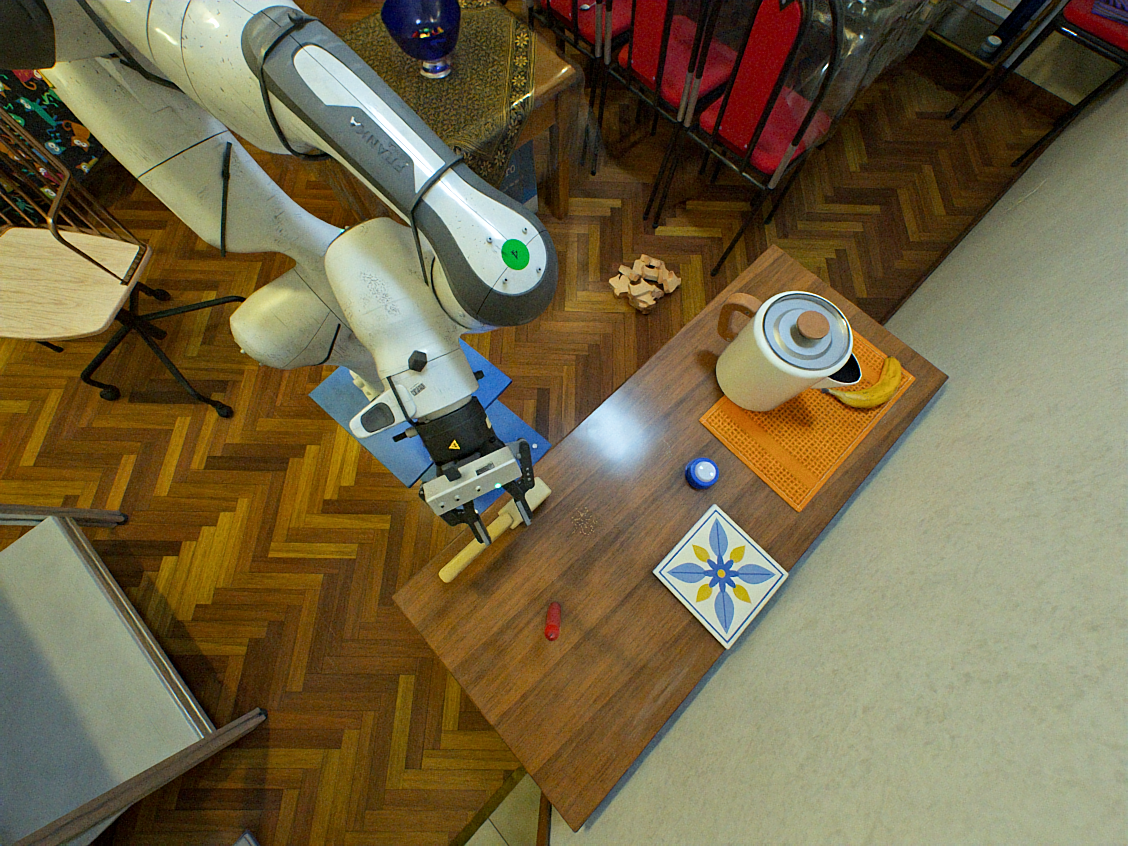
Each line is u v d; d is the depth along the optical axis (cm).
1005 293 90.5
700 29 117.7
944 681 33.7
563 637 60.0
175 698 110.5
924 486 57.1
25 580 117.5
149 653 114.3
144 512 146.2
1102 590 30.1
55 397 158.0
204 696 130.1
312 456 153.1
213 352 164.7
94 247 121.0
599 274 178.9
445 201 28.3
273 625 136.3
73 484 148.6
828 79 102.9
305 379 162.0
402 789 123.9
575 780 55.0
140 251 120.4
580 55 218.7
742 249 184.1
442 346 36.7
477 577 62.2
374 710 129.7
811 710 41.9
